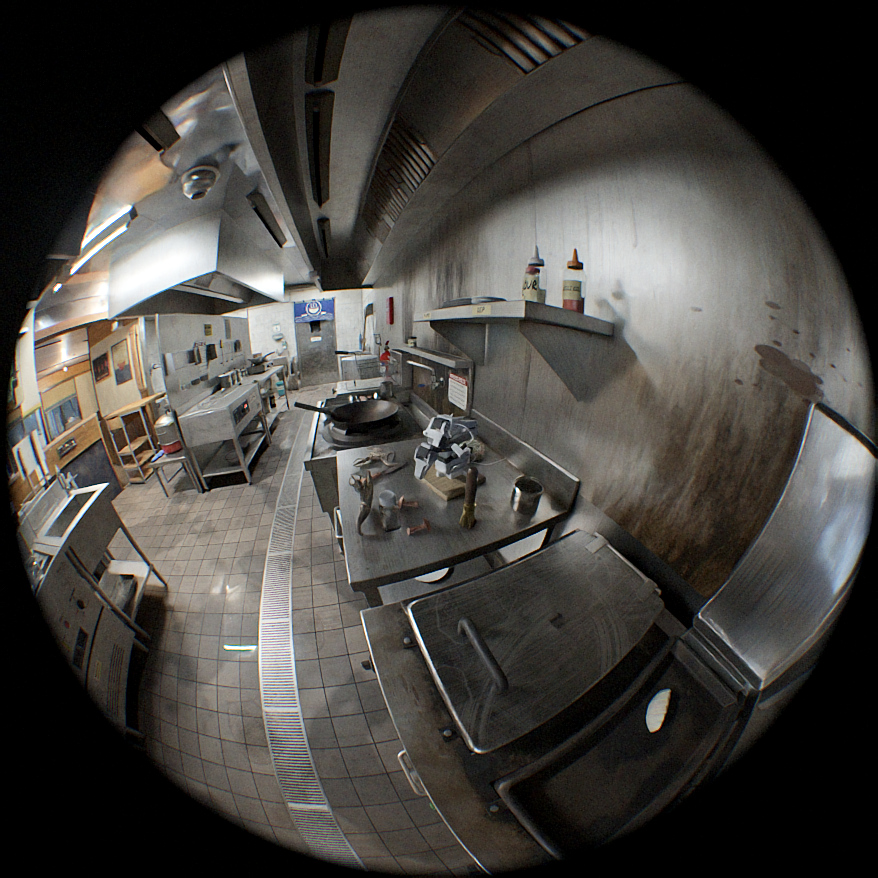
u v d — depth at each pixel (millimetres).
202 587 889
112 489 1142
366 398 1655
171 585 784
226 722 278
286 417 3550
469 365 1016
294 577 1160
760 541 127
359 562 477
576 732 140
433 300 1312
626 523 461
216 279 1682
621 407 454
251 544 1310
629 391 428
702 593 249
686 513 317
